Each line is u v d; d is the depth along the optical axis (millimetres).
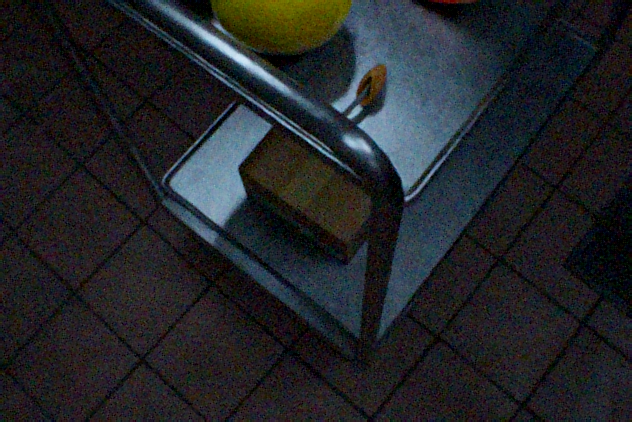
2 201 1516
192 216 1280
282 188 1151
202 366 1369
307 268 1223
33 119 1589
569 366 1338
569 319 1371
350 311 1193
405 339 1372
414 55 624
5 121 1591
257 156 1174
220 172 1296
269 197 1177
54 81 1623
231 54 500
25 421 1342
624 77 1563
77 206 1505
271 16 546
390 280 1209
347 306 1196
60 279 1447
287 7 543
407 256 1224
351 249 1168
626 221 1432
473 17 636
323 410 1330
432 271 1211
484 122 1311
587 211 1452
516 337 1363
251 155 1175
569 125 1524
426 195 1263
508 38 626
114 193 1513
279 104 489
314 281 1214
